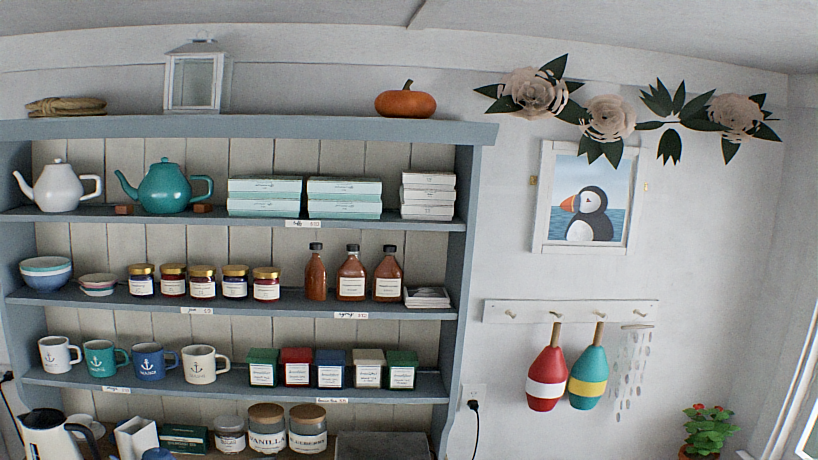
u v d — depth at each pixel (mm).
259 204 1388
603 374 1704
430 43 1491
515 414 1834
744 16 936
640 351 1757
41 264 1475
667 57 1546
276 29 1448
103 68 1457
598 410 1860
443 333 1659
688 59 1551
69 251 1554
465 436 1840
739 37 1146
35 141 1464
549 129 1606
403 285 1660
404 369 1538
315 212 1402
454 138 1338
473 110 1576
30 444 1278
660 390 1863
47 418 1317
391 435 1607
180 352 1660
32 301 1366
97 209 1418
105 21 1305
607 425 1881
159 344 1544
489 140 1345
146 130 1270
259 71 1502
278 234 1594
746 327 1833
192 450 1579
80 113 1275
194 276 1446
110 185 1518
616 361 1815
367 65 1522
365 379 1550
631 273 1739
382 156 1563
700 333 1819
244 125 1280
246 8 1234
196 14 1289
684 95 1547
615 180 1648
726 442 1875
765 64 1468
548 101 1505
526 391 1745
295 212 1403
